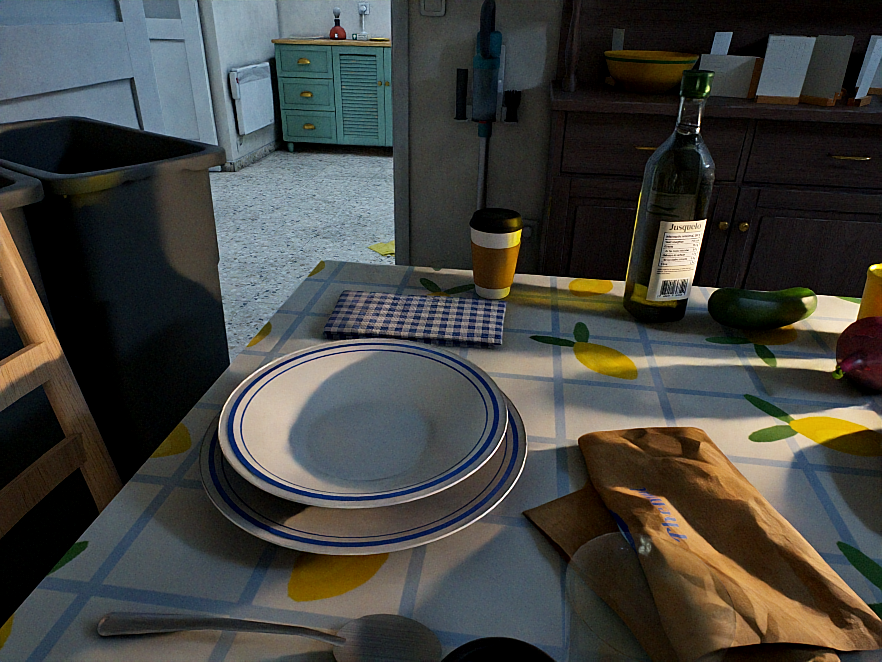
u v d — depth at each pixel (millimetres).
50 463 708
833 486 490
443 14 1984
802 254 1713
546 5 1941
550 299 794
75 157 1249
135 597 386
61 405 727
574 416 567
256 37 4612
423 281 837
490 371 634
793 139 1603
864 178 1622
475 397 520
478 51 1947
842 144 1593
